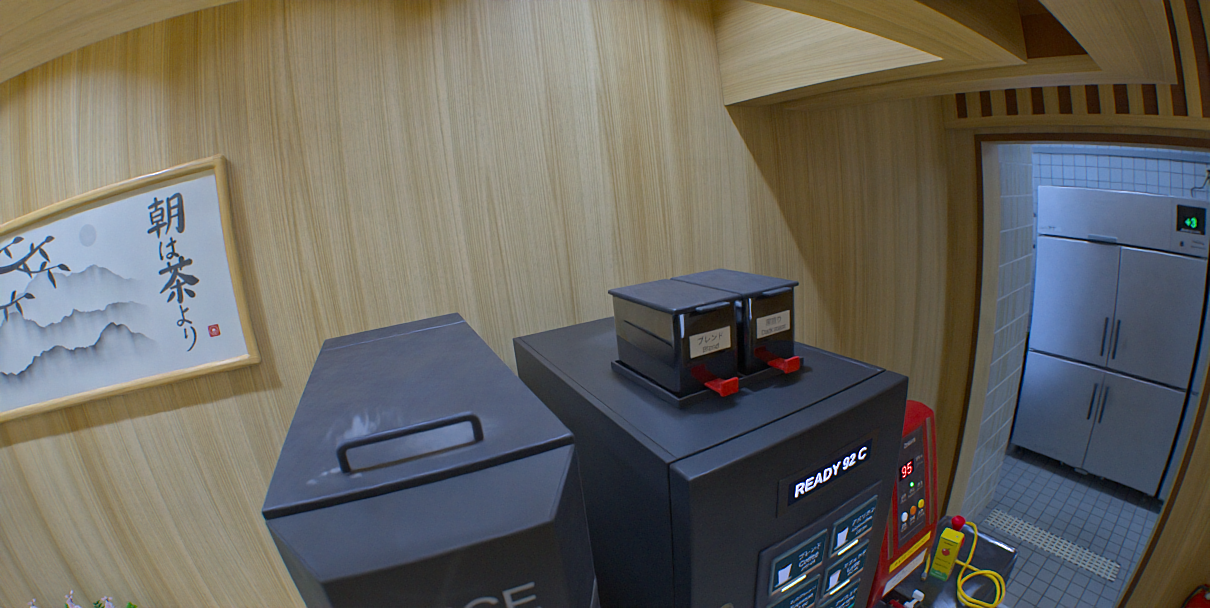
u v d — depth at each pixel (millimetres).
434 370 620
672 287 678
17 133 509
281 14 741
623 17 1037
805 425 497
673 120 1139
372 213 905
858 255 1509
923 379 1854
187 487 809
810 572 548
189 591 823
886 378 574
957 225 1778
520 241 1042
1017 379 2146
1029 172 1863
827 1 443
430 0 860
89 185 627
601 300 1145
